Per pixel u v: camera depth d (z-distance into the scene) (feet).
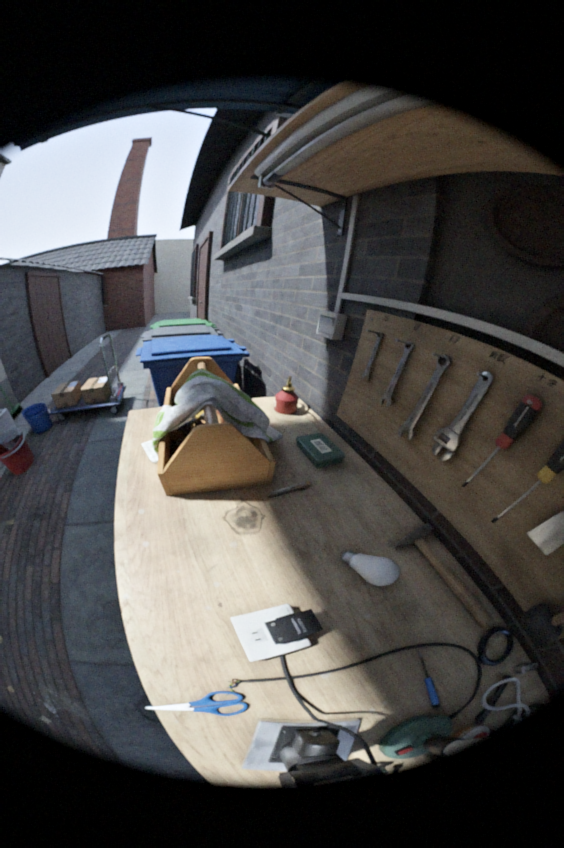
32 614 1.674
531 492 0.754
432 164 0.385
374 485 1.803
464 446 1.144
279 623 0.768
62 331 10.521
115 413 6.821
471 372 1.023
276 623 0.768
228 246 3.912
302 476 1.849
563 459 0.550
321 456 1.932
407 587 1.044
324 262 1.942
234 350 3.855
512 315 0.757
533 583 0.597
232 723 0.310
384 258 1.312
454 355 1.094
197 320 6.623
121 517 1.343
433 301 1.182
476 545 1.033
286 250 2.506
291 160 0.589
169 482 1.470
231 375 4.066
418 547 1.260
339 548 1.309
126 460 1.810
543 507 0.678
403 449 1.605
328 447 2.042
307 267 2.227
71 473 4.523
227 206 4.014
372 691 0.470
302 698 0.474
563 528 0.520
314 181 1.017
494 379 0.906
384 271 1.370
